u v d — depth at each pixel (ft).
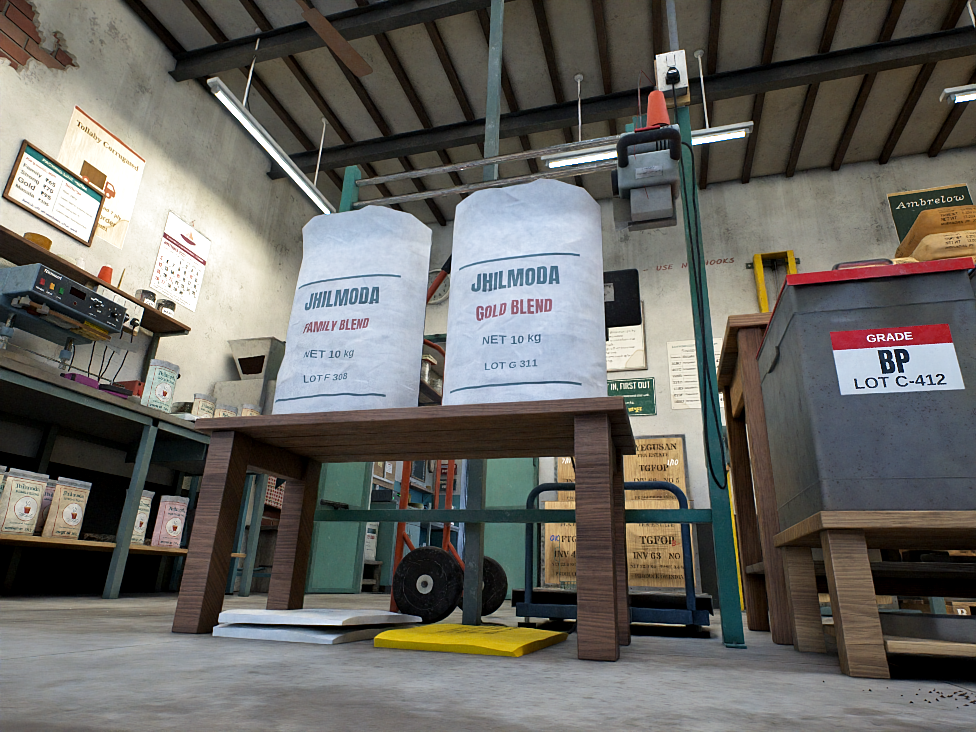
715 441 4.426
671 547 10.383
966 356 2.986
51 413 8.622
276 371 13.197
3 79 9.029
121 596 8.671
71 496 7.830
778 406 3.869
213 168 13.304
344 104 13.720
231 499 3.977
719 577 4.108
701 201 15.855
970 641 2.685
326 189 16.741
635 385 14.609
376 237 4.735
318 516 5.143
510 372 3.911
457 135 13.936
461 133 13.922
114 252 10.701
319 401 4.229
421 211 17.594
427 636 3.276
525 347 3.963
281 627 3.503
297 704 1.711
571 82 12.916
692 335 14.655
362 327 4.411
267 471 4.443
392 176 6.294
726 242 15.252
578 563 3.134
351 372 4.252
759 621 5.678
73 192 9.994
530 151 5.889
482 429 3.823
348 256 4.738
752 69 12.212
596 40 11.904
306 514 4.791
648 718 1.681
